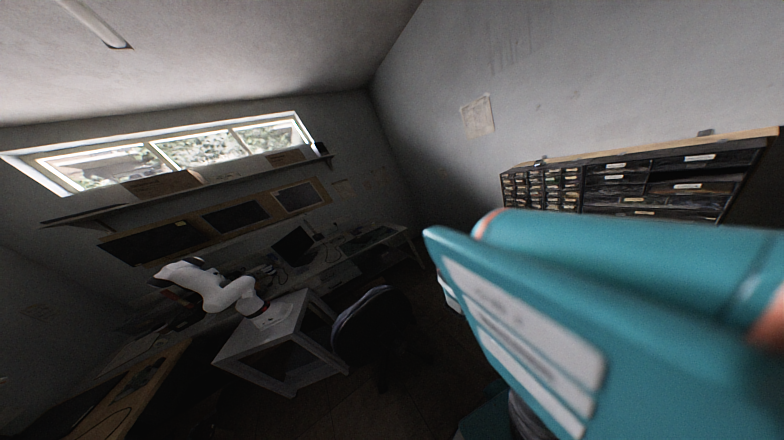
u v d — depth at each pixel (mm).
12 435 741
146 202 1160
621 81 687
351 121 1845
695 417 71
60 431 677
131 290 1361
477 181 1481
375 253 2115
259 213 1516
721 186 551
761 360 56
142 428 987
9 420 741
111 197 1211
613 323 76
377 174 2126
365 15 988
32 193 1065
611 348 84
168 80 1008
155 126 1231
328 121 1742
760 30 480
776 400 51
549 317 110
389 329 753
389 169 2192
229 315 1126
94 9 625
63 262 1179
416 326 1322
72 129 1080
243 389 1258
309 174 1771
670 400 75
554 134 930
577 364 116
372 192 2153
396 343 757
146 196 1143
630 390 92
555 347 126
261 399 1157
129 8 652
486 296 178
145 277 1382
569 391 157
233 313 1134
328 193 1904
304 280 1285
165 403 1187
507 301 144
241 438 990
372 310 692
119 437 608
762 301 99
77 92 910
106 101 1018
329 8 885
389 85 1569
